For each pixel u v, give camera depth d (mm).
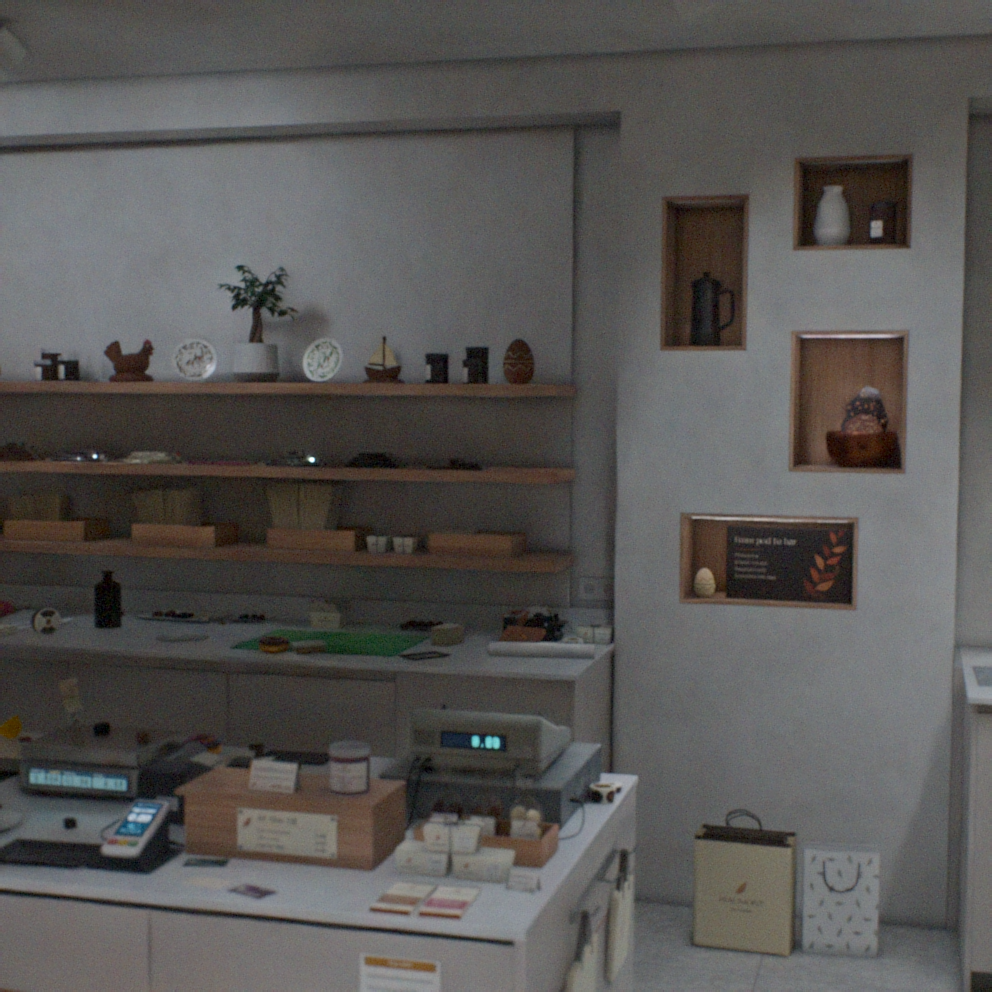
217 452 6197
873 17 4911
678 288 5672
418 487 5987
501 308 5859
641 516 5524
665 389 5475
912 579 5293
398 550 5770
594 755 3659
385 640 5620
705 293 5457
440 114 5629
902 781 5342
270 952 2862
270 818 3099
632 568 5543
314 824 3075
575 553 5861
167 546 5966
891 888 5373
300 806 3082
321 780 3235
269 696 5276
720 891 5120
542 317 5820
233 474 5837
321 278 6039
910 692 5317
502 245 5844
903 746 5334
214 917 2889
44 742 3615
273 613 6161
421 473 5644
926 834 5331
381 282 5977
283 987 2859
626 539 5543
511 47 5376
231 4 4806
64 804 3529
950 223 5193
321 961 2836
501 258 5848
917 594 5292
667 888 5579
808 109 5291
